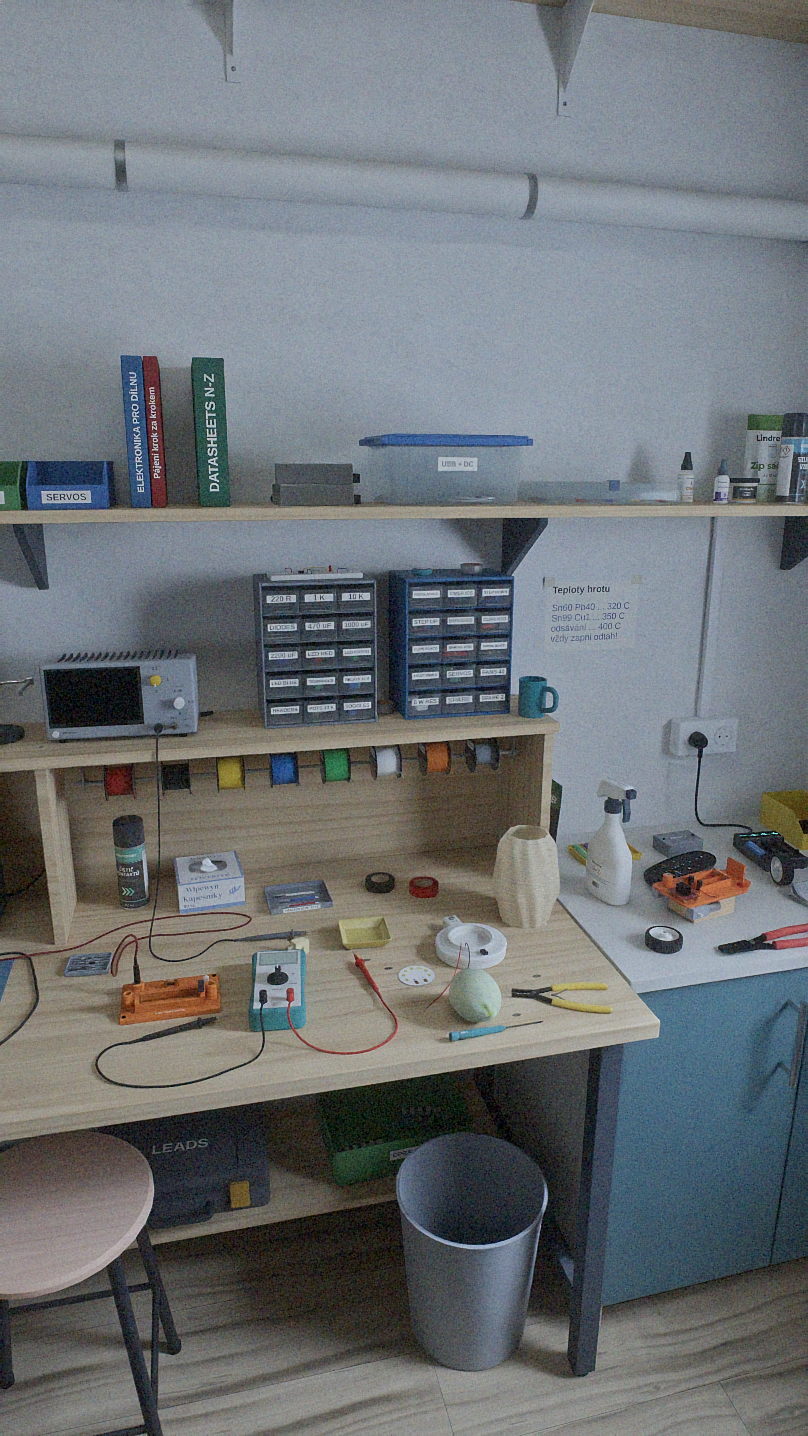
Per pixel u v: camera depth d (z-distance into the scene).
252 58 1.482
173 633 1.703
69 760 1.450
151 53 1.445
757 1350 1.638
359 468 1.706
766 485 1.853
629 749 2.016
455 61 1.559
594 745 1.991
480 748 1.692
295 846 1.858
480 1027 1.327
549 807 1.715
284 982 1.369
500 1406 1.540
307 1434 1.492
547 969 1.482
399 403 1.692
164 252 1.528
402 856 1.911
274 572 1.604
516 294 1.691
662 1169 1.590
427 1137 1.805
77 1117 1.148
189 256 1.540
